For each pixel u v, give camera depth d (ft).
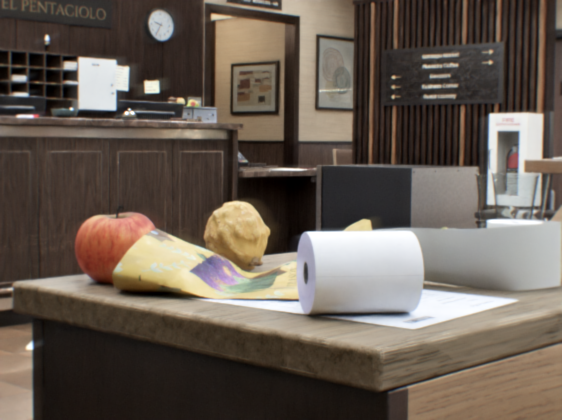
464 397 2.300
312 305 2.379
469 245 2.892
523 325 2.474
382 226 15.799
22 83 24.386
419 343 2.165
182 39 28.840
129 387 2.677
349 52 34.246
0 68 24.140
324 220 16.557
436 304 2.628
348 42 34.184
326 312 2.417
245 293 2.734
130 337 2.621
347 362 2.120
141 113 19.552
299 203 22.577
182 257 2.833
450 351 2.249
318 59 33.060
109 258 2.898
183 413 2.533
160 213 18.793
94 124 17.293
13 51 23.982
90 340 2.787
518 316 2.479
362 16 25.500
